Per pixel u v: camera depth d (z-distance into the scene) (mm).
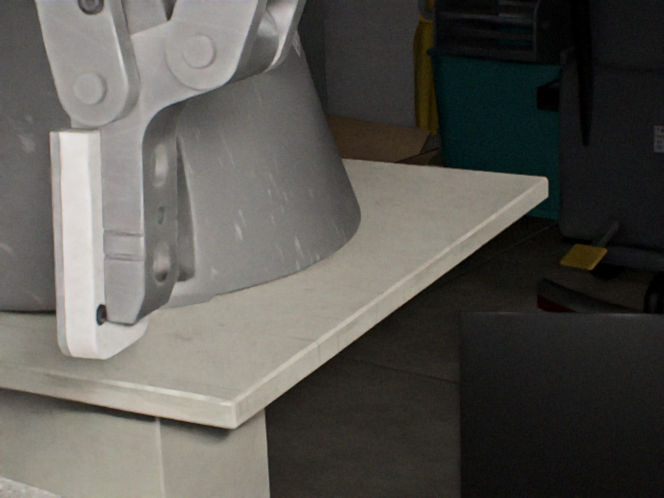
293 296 753
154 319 732
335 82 4302
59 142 268
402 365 2936
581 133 2976
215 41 255
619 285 3279
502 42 3689
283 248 772
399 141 3438
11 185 742
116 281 274
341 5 4226
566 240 3060
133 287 274
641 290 3246
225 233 754
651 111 2886
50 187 739
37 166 739
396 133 3454
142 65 265
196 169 749
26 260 741
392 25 4154
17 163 741
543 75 3296
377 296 748
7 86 740
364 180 928
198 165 750
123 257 274
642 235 2961
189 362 683
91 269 271
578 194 3013
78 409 834
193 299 747
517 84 3337
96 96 261
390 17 4151
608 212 2988
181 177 751
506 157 3407
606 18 2901
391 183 920
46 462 854
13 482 443
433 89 4009
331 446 2631
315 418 2736
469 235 830
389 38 4170
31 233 740
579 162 2995
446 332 3078
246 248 759
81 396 676
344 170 845
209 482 862
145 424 817
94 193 269
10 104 741
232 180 758
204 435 853
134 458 827
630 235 2975
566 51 2967
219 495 873
